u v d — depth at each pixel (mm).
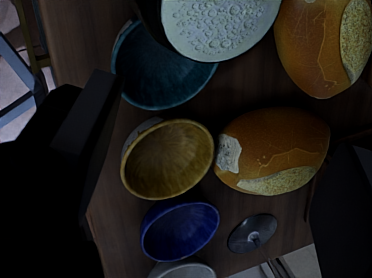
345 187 105
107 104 93
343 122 553
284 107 473
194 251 529
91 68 393
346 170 107
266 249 651
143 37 380
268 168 449
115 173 470
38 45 1303
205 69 397
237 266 649
